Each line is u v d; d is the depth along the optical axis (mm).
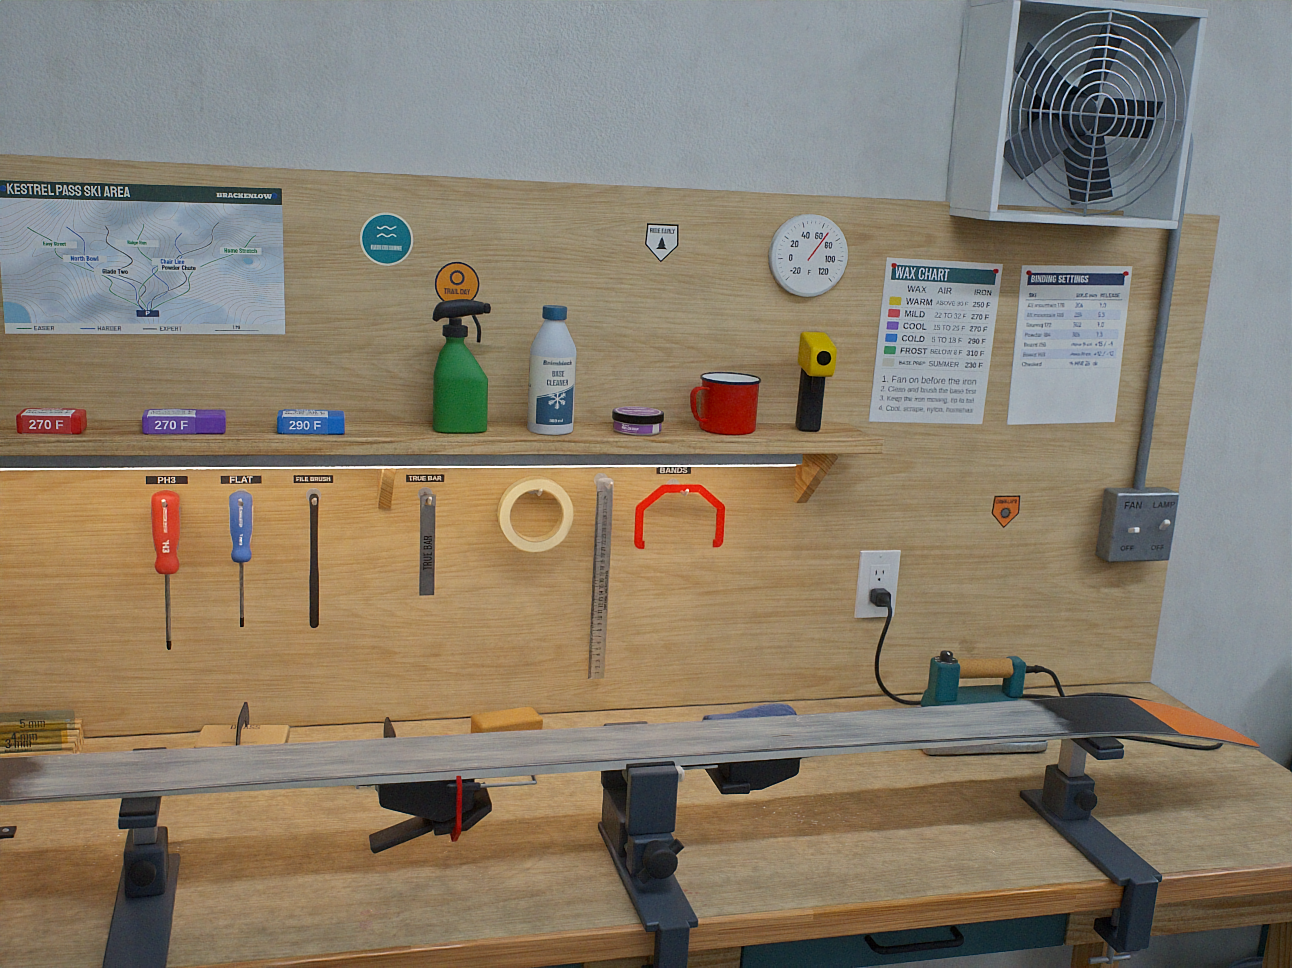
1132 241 2248
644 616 2184
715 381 2024
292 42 1869
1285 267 2359
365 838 1766
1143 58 2176
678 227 2046
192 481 1954
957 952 1805
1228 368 2378
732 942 1637
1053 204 2054
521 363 2035
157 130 1852
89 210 1833
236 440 1814
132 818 1501
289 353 1946
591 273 2030
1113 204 2224
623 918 1618
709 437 1990
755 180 2082
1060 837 1877
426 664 2109
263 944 1526
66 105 1816
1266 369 2399
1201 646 2506
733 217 2065
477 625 2115
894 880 1739
